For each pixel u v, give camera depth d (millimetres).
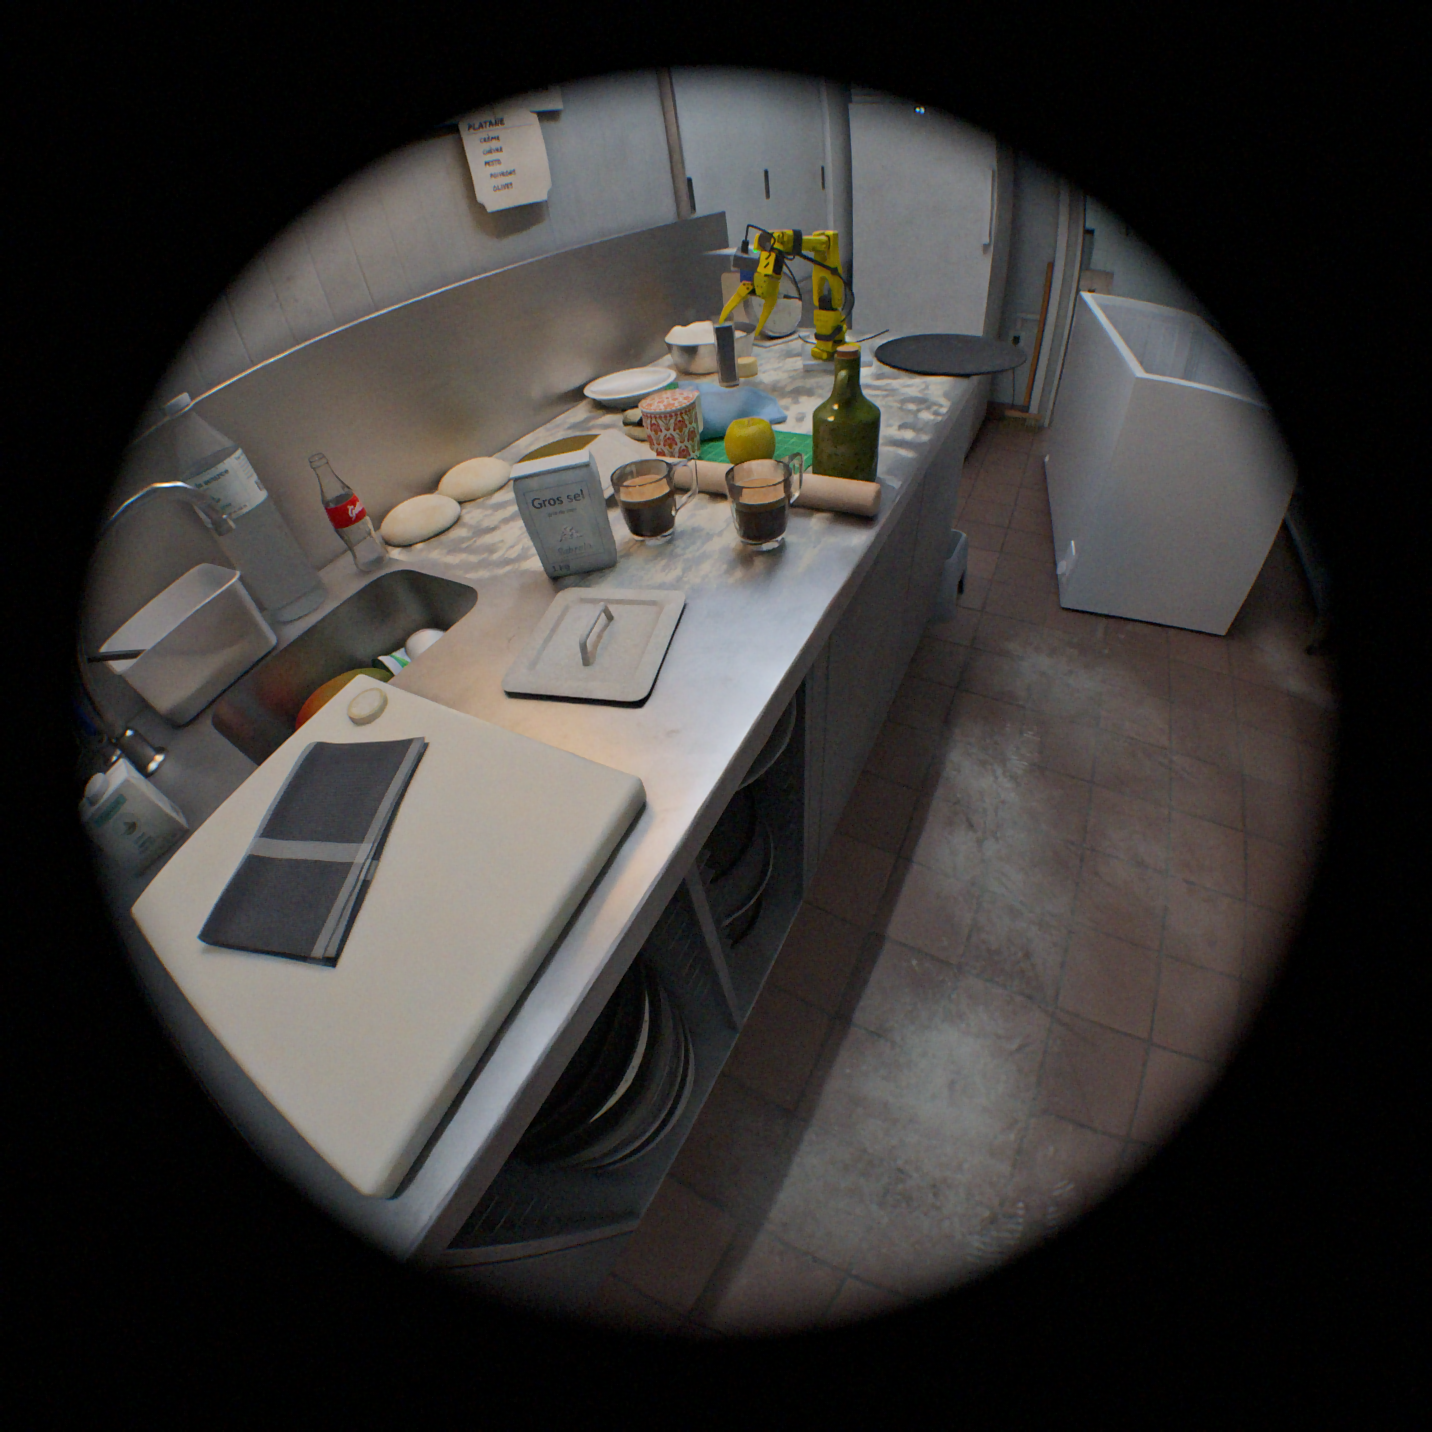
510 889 380
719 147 1329
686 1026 869
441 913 372
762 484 664
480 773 456
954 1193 863
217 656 616
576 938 381
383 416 835
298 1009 332
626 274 1183
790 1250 839
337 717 528
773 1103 1014
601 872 414
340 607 741
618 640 595
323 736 512
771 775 818
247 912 379
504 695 563
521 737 478
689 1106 905
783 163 1652
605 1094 553
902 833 1375
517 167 884
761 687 525
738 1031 979
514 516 843
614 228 1158
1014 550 2131
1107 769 1413
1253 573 1483
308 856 410
